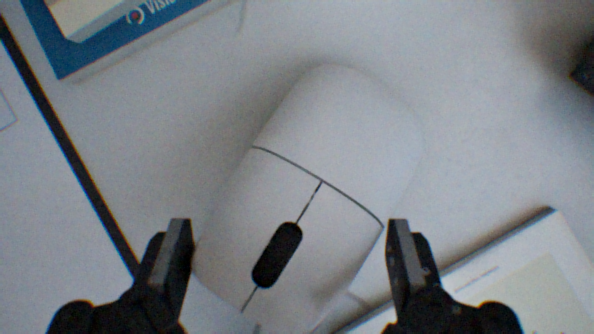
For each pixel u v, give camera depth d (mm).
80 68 250
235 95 264
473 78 254
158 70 266
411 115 206
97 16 234
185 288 186
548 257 247
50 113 270
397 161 188
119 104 269
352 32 257
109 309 157
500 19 251
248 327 271
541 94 252
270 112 263
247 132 265
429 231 260
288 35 260
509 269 248
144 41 254
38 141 271
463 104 255
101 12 233
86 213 271
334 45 258
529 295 248
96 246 272
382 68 257
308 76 204
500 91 253
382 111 195
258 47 261
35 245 274
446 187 258
